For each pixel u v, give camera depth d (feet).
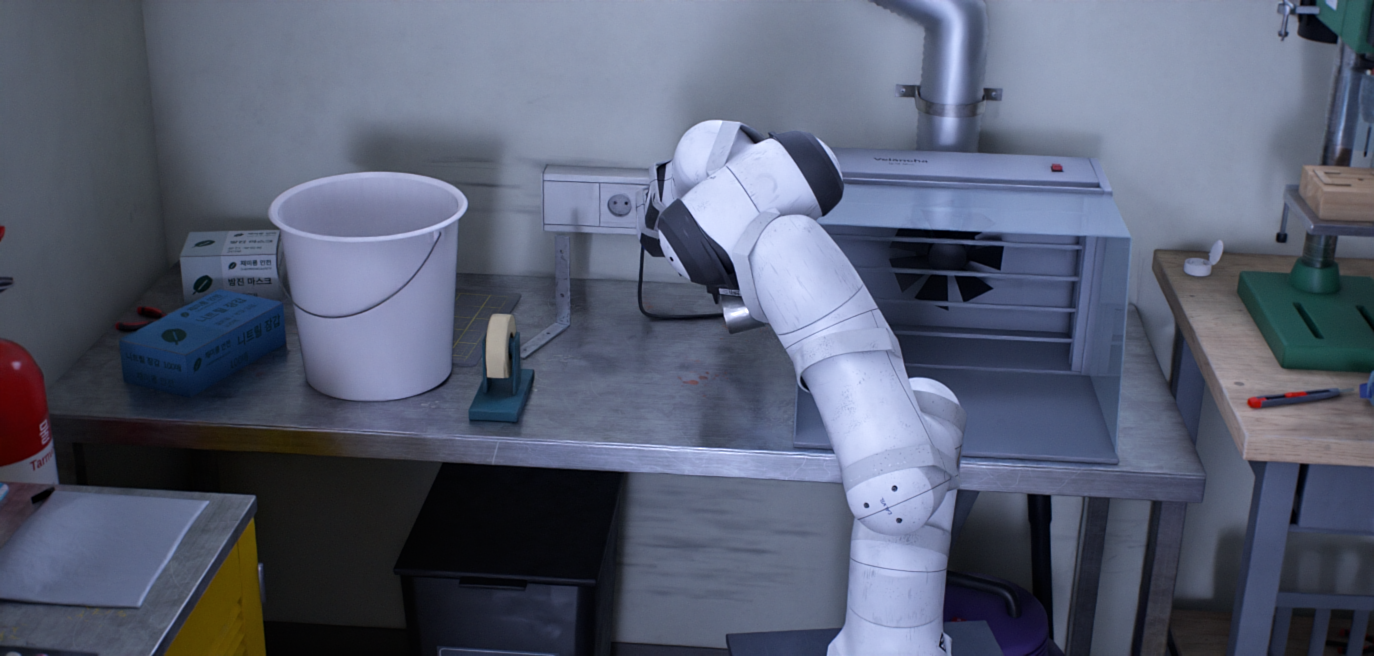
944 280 8.745
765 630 10.471
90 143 8.701
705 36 9.103
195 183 9.646
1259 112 9.029
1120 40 8.942
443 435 7.829
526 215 9.566
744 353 8.741
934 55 8.726
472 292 9.409
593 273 9.667
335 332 7.964
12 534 6.174
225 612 6.302
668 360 8.641
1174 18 8.877
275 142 9.517
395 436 7.849
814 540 10.207
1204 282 8.884
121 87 9.056
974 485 7.716
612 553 9.219
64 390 8.173
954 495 6.448
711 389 8.330
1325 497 7.519
